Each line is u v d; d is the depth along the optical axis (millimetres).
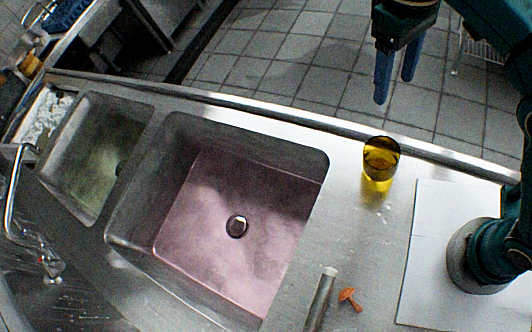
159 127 862
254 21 2293
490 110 1387
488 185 510
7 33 1565
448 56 1612
